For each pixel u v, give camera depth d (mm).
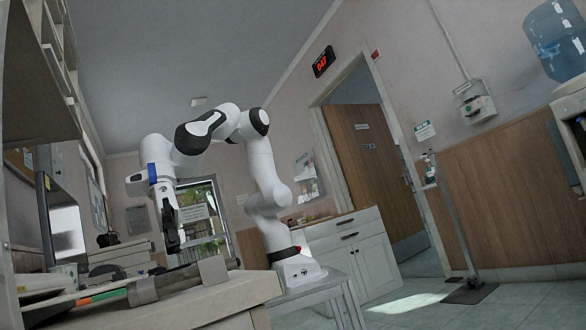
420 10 2100
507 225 1806
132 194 757
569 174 1451
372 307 2303
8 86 631
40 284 393
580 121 1169
